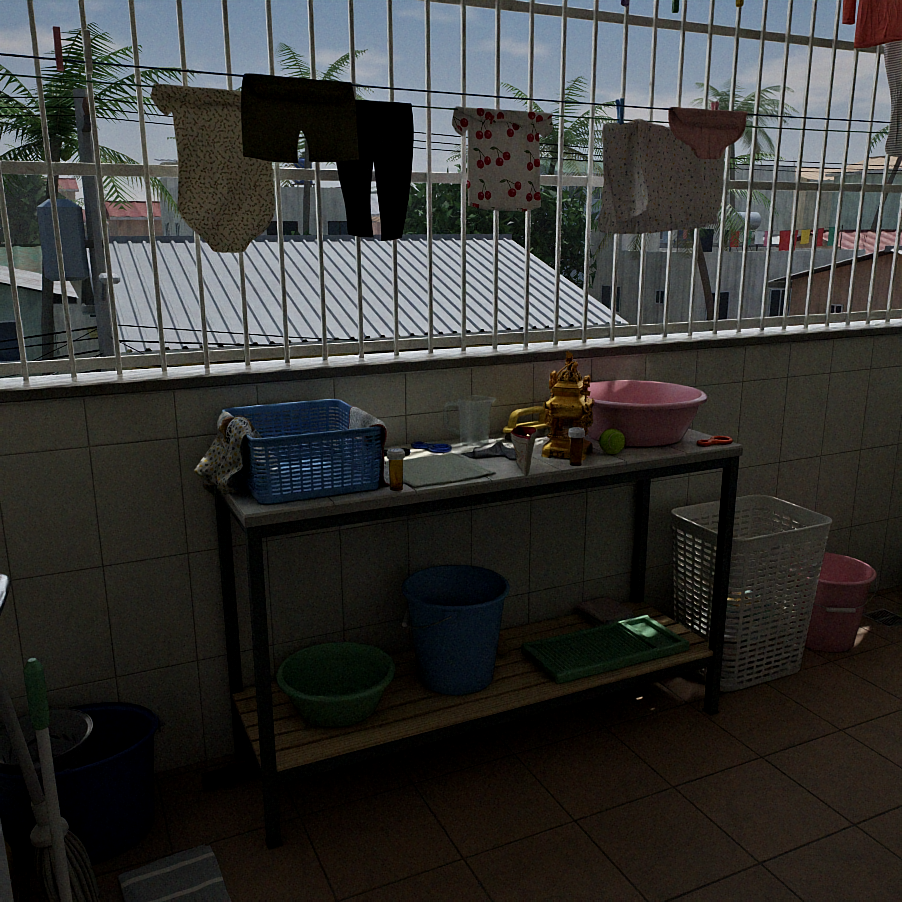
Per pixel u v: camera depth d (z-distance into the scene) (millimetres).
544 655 2393
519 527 2551
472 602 2386
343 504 1840
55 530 1993
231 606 2180
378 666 2231
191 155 1887
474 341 2460
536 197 2269
